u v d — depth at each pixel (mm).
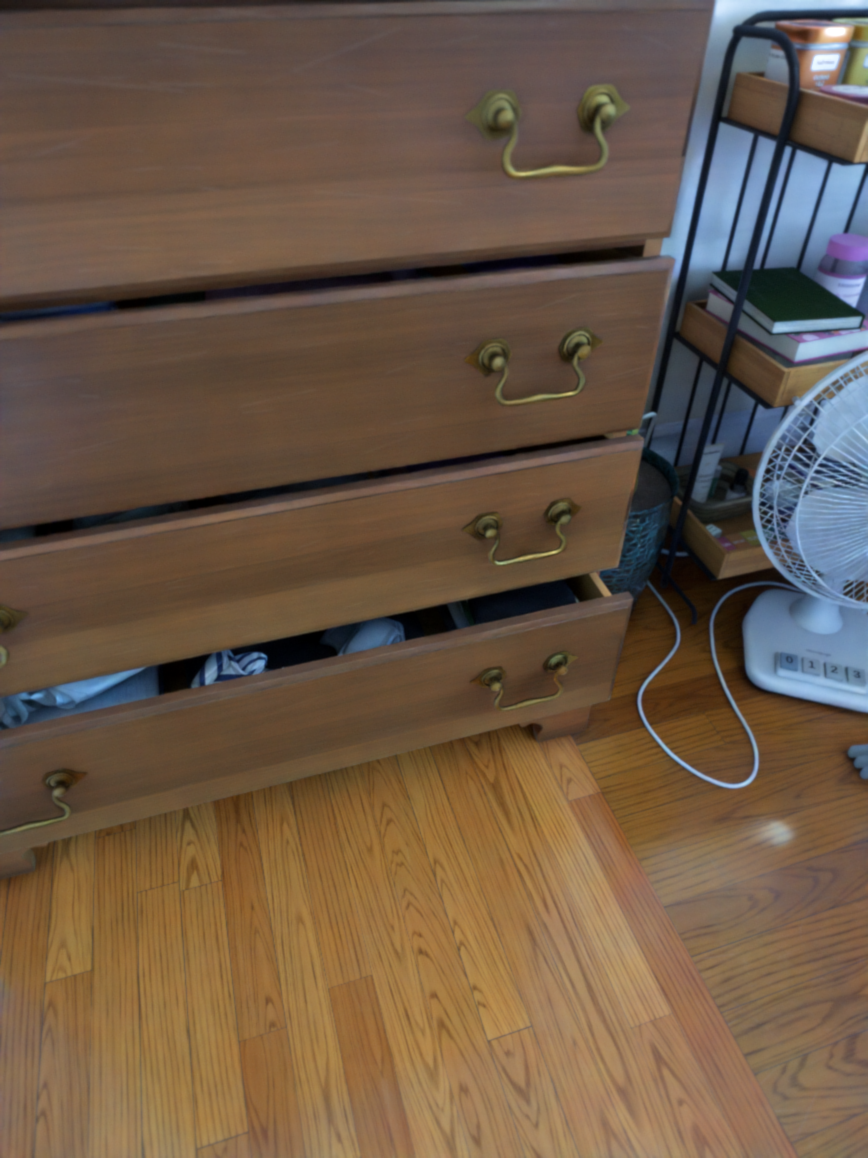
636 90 635
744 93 1062
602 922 1017
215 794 947
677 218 1233
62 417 652
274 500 768
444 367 730
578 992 951
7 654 752
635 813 1140
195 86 545
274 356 674
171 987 954
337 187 615
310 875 1066
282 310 650
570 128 639
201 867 1075
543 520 880
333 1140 834
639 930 1009
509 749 1227
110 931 1006
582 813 1140
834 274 1242
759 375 1147
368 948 991
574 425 820
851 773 1193
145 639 820
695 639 1413
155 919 1019
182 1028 919
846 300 1261
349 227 638
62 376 631
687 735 1248
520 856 1088
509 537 881
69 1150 826
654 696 1310
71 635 788
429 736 1000
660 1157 823
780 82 1005
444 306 690
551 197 672
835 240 1231
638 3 596
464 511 837
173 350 644
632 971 970
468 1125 845
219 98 554
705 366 1442
